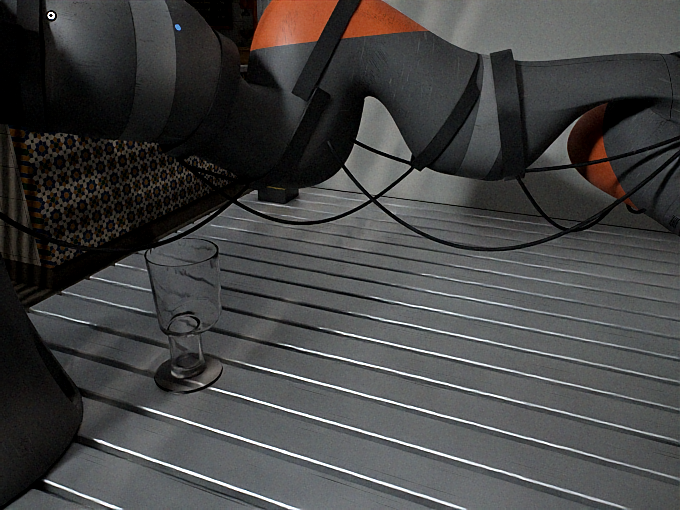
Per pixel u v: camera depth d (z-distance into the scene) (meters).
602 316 0.735
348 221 1.066
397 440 0.513
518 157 0.571
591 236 1.009
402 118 0.587
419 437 0.517
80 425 0.526
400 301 0.765
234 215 1.089
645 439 0.520
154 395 0.569
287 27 0.548
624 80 0.542
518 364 0.629
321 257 0.909
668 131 0.553
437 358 0.648
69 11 0.416
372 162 1.203
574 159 0.660
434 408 0.555
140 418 0.536
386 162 1.191
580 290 0.805
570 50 0.983
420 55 0.553
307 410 0.550
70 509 0.438
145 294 0.774
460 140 0.569
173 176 3.339
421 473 0.476
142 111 0.459
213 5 4.804
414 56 0.552
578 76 0.554
